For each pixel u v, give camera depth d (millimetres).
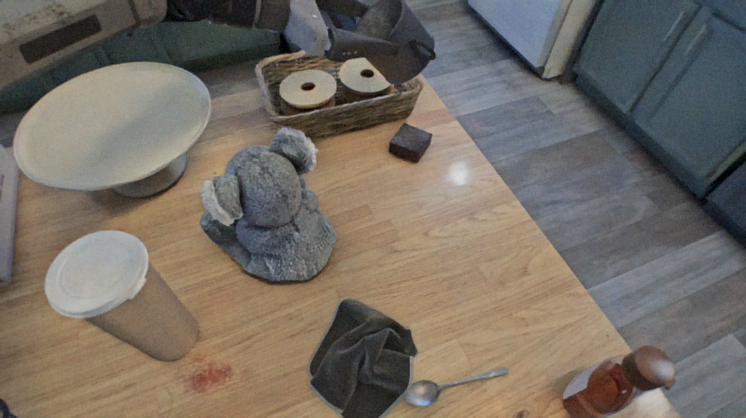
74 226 623
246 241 522
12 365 502
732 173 1756
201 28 2080
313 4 463
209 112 610
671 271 1648
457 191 681
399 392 484
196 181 681
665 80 1768
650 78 1830
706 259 1685
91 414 472
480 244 621
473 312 558
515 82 2347
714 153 1669
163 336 453
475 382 504
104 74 668
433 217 649
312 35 430
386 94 763
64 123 601
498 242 624
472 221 646
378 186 683
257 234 513
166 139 586
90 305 352
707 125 1667
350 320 538
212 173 691
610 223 1781
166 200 656
